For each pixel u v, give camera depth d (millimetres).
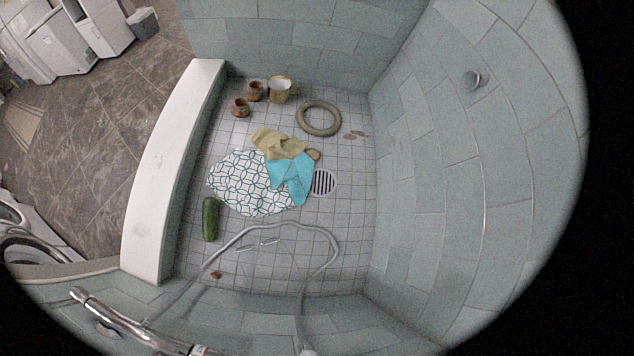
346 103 670
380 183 495
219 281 356
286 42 528
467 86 217
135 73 1154
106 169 778
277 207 470
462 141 226
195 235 428
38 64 847
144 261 287
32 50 684
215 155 557
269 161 547
